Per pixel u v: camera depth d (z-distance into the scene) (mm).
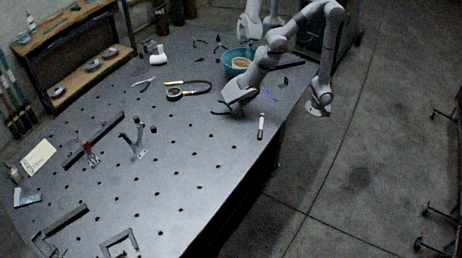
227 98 1027
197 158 971
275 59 900
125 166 955
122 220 803
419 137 2032
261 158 1746
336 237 1524
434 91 2490
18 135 2199
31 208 814
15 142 2214
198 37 1583
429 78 2670
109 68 2632
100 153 1001
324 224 1601
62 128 1106
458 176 1668
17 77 2072
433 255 1259
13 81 1968
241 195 1567
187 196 865
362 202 1676
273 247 1527
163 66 1384
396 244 1403
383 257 1360
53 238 738
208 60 1399
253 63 940
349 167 1894
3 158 2066
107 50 2731
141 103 1191
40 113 2474
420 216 1507
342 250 1453
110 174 930
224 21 3627
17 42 1771
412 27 3748
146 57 1460
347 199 1709
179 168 943
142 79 1316
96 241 745
